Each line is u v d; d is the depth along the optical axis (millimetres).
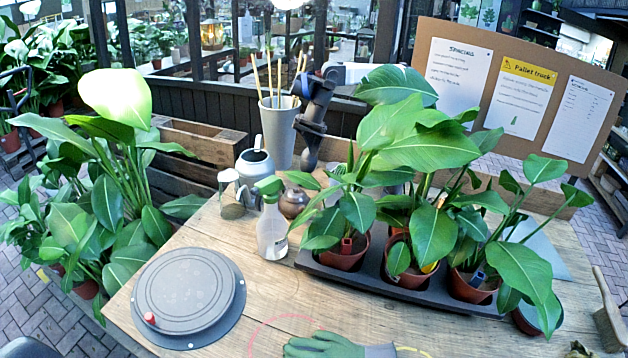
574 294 567
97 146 934
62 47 2435
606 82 589
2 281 1166
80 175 2281
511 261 355
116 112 644
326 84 741
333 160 1145
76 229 795
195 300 560
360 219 470
